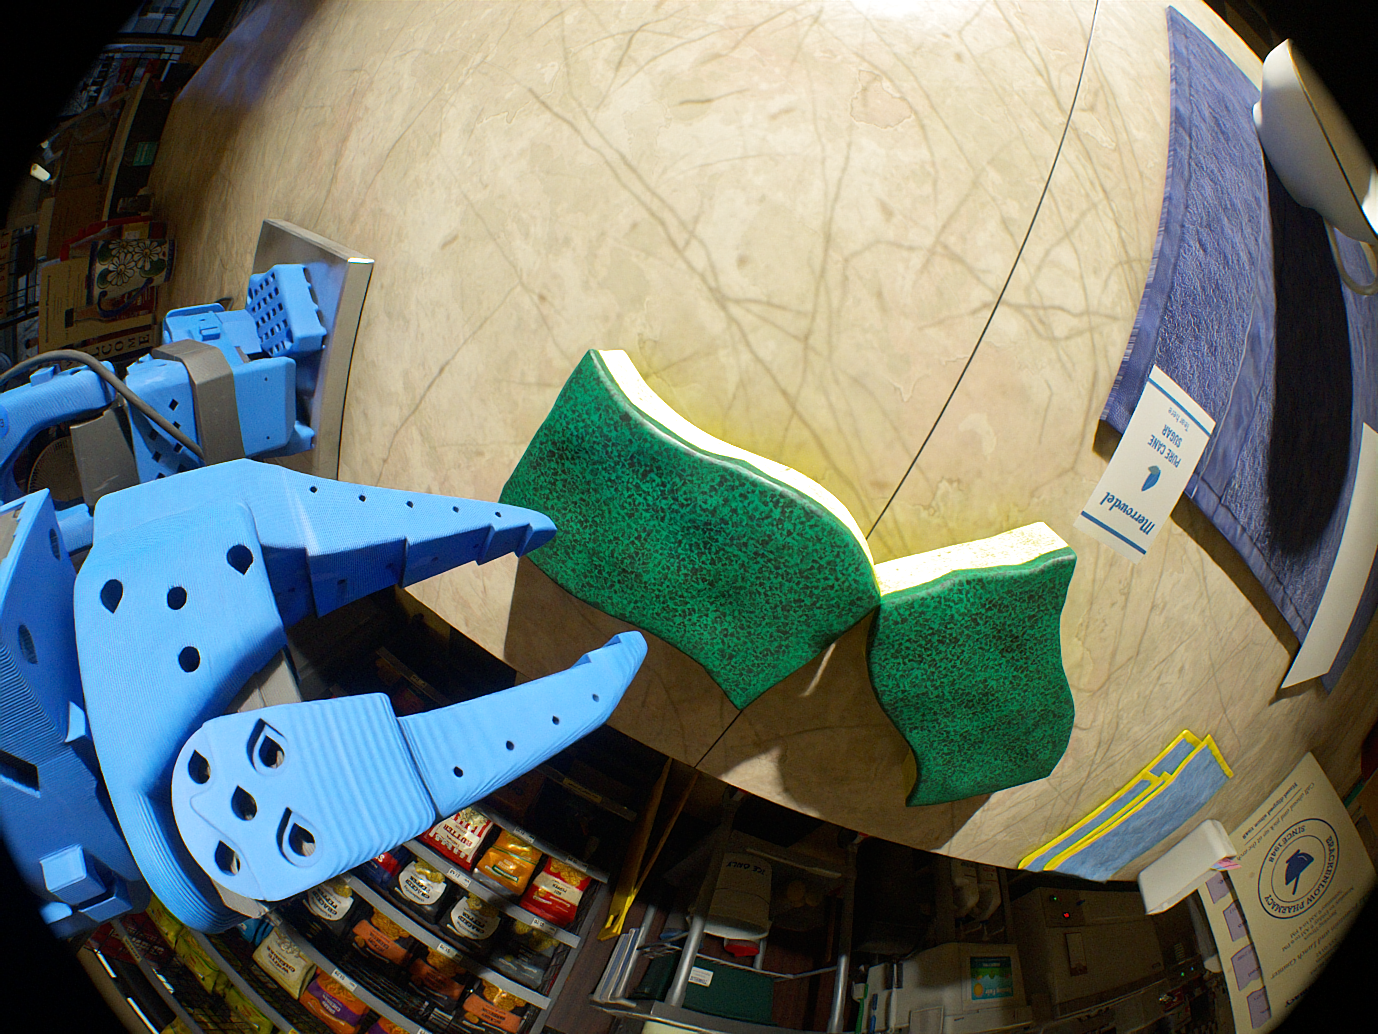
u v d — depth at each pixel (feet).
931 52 0.220
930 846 0.602
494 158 0.369
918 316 0.346
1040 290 0.298
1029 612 0.333
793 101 0.287
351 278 0.431
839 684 0.511
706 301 0.391
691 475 0.372
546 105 0.331
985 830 0.560
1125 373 0.285
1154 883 0.451
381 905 1.906
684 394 0.431
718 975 2.758
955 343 0.345
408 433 0.543
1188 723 0.382
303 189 0.429
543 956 2.378
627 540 0.407
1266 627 0.282
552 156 0.358
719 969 2.826
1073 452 0.342
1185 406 0.255
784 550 0.370
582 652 0.598
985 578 0.336
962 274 0.318
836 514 0.371
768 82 0.283
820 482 0.429
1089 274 0.271
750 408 0.420
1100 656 0.403
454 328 0.465
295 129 0.376
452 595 0.635
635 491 0.390
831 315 0.368
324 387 0.500
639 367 0.431
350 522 0.199
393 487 0.589
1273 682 0.288
